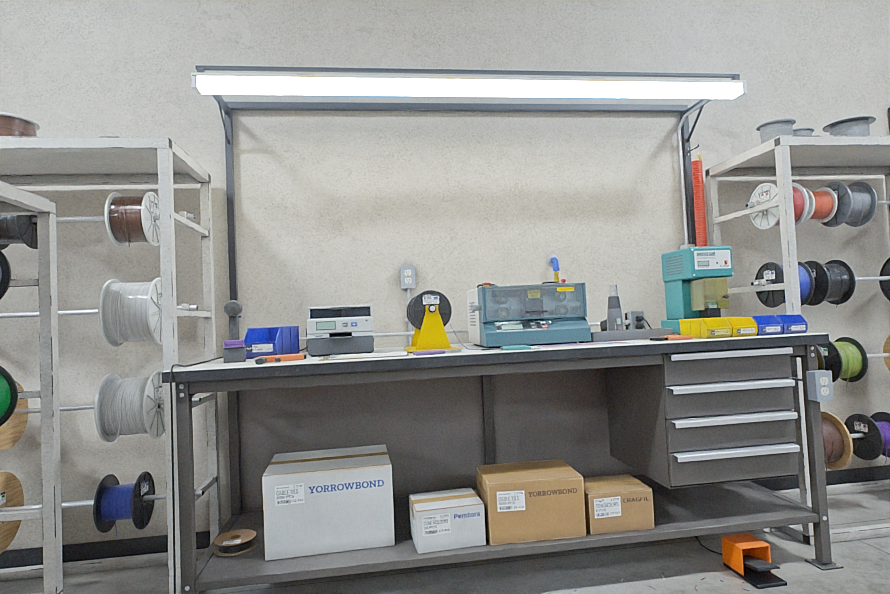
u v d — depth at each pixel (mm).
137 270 2580
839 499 2860
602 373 2777
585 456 2745
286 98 2712
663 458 2129
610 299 2490
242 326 2633
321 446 2572
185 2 2667
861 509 2710
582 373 2763
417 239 2769
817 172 2999
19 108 2542
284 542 1985
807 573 2101
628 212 2932
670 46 3012
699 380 2112
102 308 2085
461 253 2797
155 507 2543
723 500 2358
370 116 2766
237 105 2641
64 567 2397
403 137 2784
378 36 2790
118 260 2571
